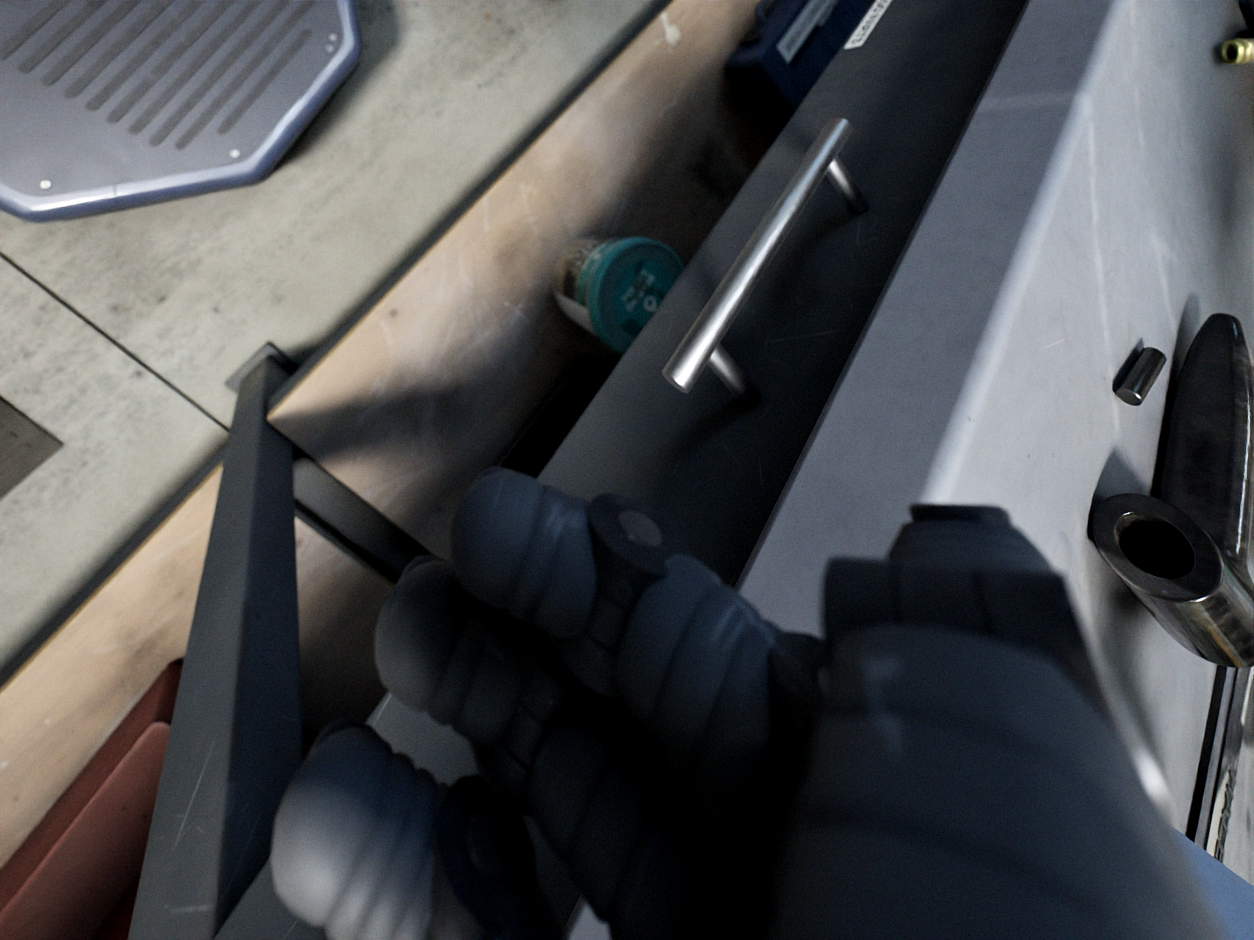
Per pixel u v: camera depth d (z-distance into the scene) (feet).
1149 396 0.652
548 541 0.215
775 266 0.898
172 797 0.875
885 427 0.506
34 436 2.282
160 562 1.825
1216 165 0.856
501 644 0.228
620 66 2.912
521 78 3.524
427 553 2.289
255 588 1.224
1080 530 0.542
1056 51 0.738
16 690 1.639
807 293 0.810
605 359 2.705
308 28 2.198
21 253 2.324
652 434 0.791
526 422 2.451
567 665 0.207
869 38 1.285
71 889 1.652
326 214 2.903
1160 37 0.787
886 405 0.521
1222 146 0.880
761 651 0.184
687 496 0.683
